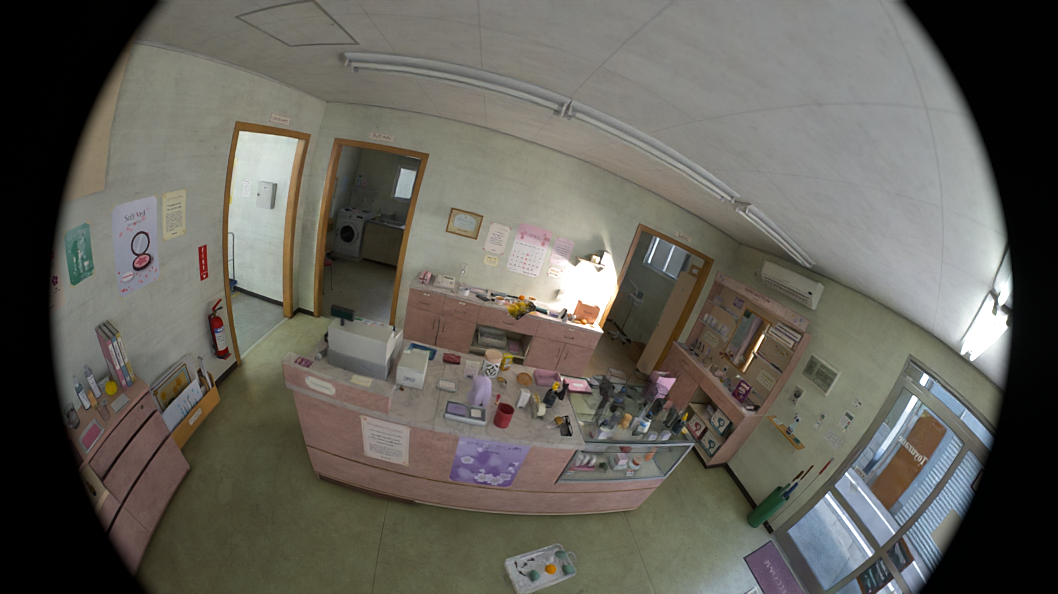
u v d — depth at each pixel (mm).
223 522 674
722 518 1913
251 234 2375
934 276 375
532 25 627
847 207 685
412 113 2265
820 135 467
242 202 2195
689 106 808
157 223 630
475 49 869
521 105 1526
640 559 1493
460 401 1385
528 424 1389
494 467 1390
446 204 2695
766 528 1742
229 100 850
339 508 1253
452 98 1665
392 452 1272
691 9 338
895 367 1034
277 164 2155
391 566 1068
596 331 2994
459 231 2819
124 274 423
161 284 755
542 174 2703
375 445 1242
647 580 1318
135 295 530
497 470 1404
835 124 374
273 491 1083
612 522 1804
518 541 1507
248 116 1113
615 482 1625
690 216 3058
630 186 2847
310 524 1051
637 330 5400
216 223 1202
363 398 1077
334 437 1201
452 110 2018
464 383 1527
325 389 1036
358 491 1424
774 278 2503
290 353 1012
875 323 1326
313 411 1122
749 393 2588
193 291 1086
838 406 1551
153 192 530
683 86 694
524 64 940
